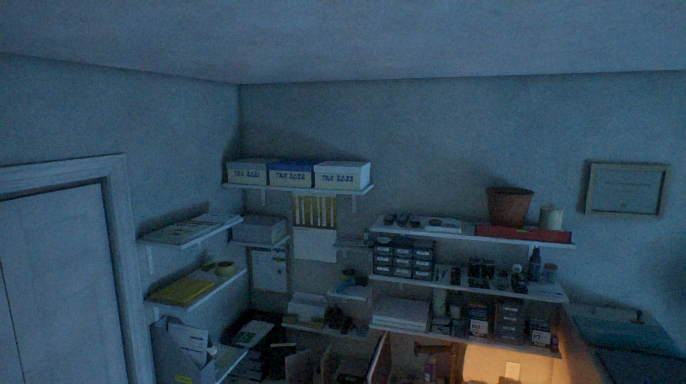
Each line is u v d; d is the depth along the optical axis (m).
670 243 1.755
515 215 1.743
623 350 1.531
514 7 0.665
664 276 1.789
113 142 1.482
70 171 1.315
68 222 1.367
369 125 2.073
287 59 1.269
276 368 2.202
